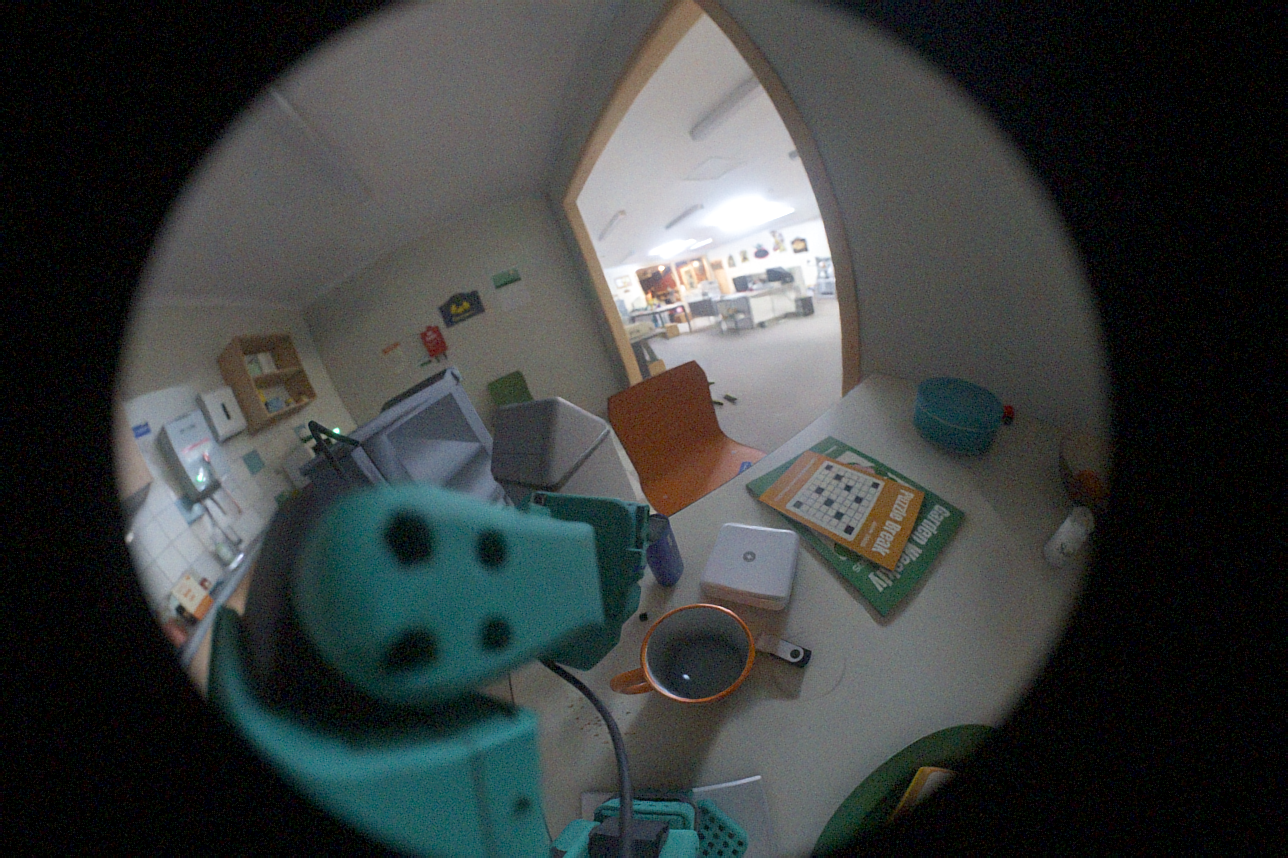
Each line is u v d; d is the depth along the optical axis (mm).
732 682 152
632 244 5772
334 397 1835
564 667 213
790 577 209
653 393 852
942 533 156
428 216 1563
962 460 203
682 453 919
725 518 345
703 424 936
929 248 247
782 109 275
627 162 1815
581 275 2380
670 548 259
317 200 604
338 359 1810
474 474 1340
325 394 1705
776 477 370
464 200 1602
